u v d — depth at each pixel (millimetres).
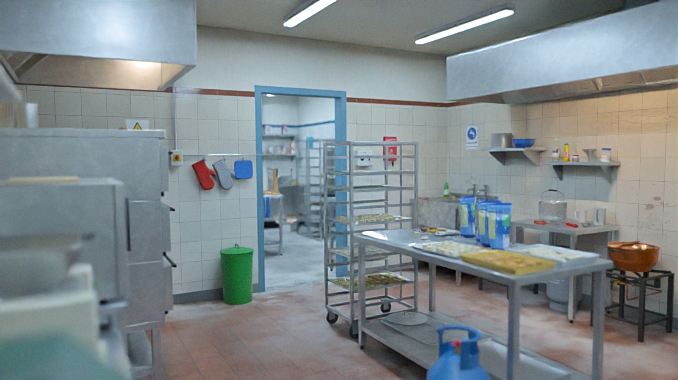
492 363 2839
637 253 3767
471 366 2279
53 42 2585
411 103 5969
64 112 4210
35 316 1318
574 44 3653
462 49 5868
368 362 3376
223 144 4889
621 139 4280
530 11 4339
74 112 4246
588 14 4446
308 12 4051
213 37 4779
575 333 3893
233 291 4699
